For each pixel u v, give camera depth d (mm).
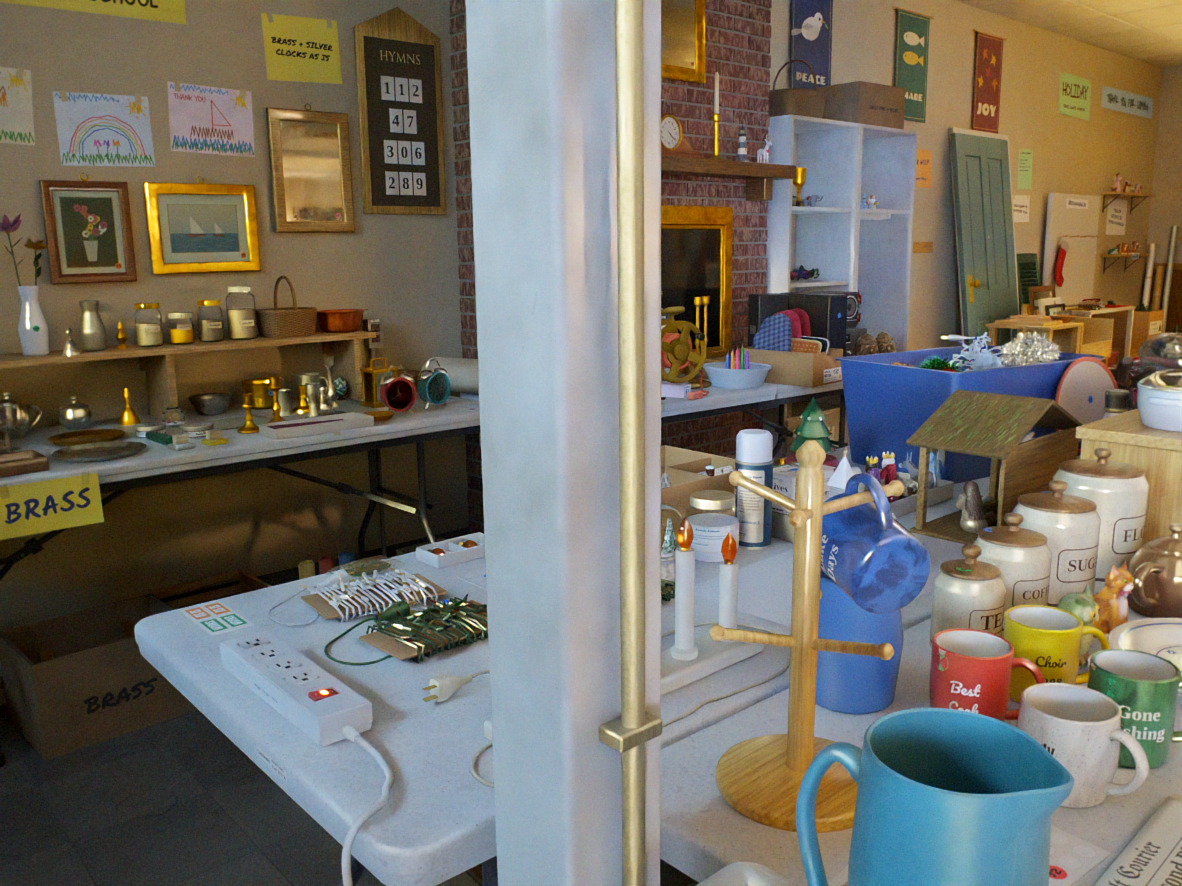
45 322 2806
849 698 1069
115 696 2549
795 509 879
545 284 644
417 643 1232
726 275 4510
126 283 3103
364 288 3660
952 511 1891
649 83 661
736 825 874
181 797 2276
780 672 1179
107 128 2997
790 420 4857
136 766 2416
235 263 3302
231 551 3463
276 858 2042
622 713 714
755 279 4685
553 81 612
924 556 867
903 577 870
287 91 3357
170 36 3080
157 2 3038
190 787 2319
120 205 3038
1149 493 1489
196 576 3391
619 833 751
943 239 6334
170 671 1256
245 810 2221
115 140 3017
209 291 3281
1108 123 7773
